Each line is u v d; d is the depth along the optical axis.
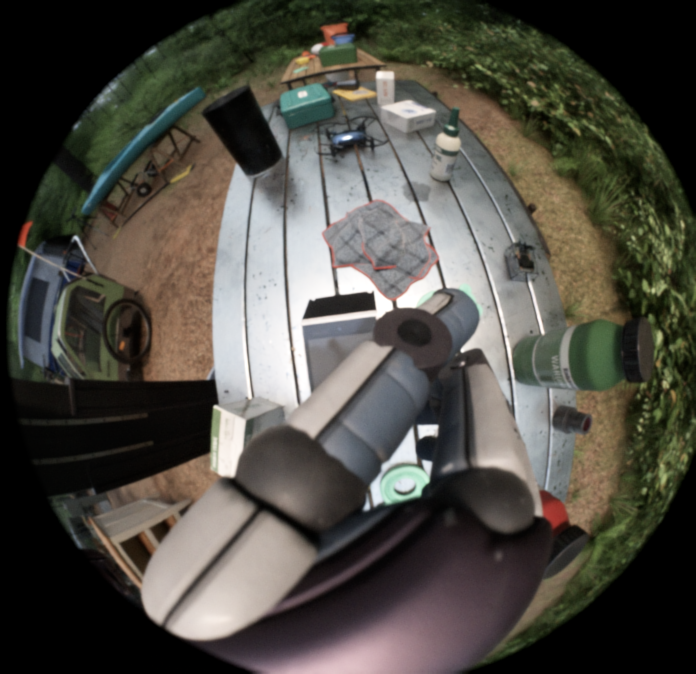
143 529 0.428
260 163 0.325
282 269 0.314
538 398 0.248
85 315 0.680
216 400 0.682
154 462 0.331
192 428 0.525
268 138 0.287
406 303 0.288
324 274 0.305
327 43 0.540
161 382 0.446
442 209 0.305
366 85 0.410
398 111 0.304
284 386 0.288
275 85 1.618
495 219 0.294
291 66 0.620
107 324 0.800
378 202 0.313
